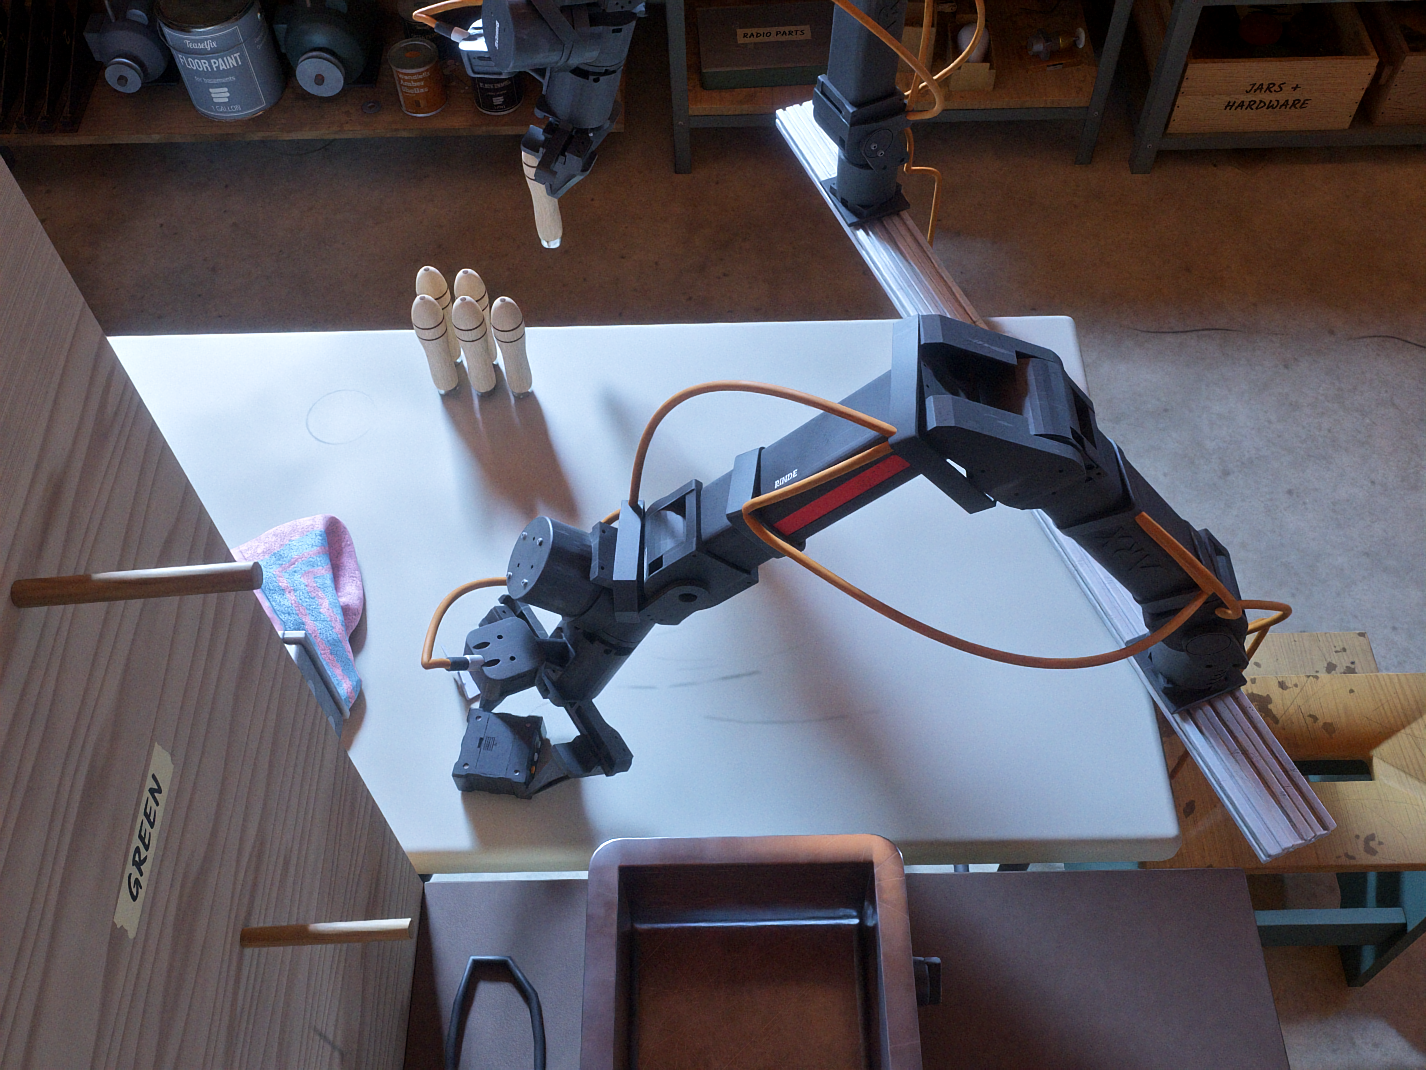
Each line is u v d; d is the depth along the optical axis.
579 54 1.062
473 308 1.210
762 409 1.290
